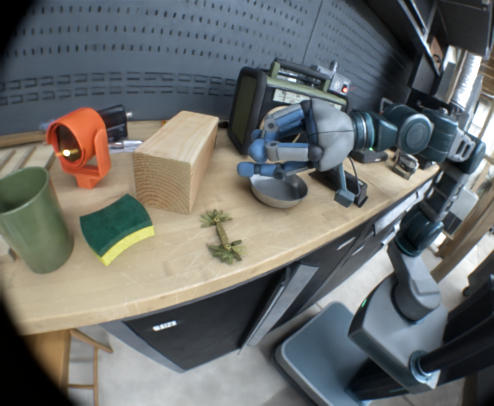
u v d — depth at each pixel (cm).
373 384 42.8
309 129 26.5
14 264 8.4
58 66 25.0
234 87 62.0
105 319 12.6
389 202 52.7
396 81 120.1
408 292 40.9
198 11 40.5
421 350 30.6
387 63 102.5
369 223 56.0
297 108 25.6
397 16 66.3
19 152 18.1
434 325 37.6
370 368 54.4
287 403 56.7
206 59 50.9
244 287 29.3
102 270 15.0
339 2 61.2
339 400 46.7
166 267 19.1
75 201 19.9
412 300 38.9
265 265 25.3
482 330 18.0
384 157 78.2
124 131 36.4
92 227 16.0
